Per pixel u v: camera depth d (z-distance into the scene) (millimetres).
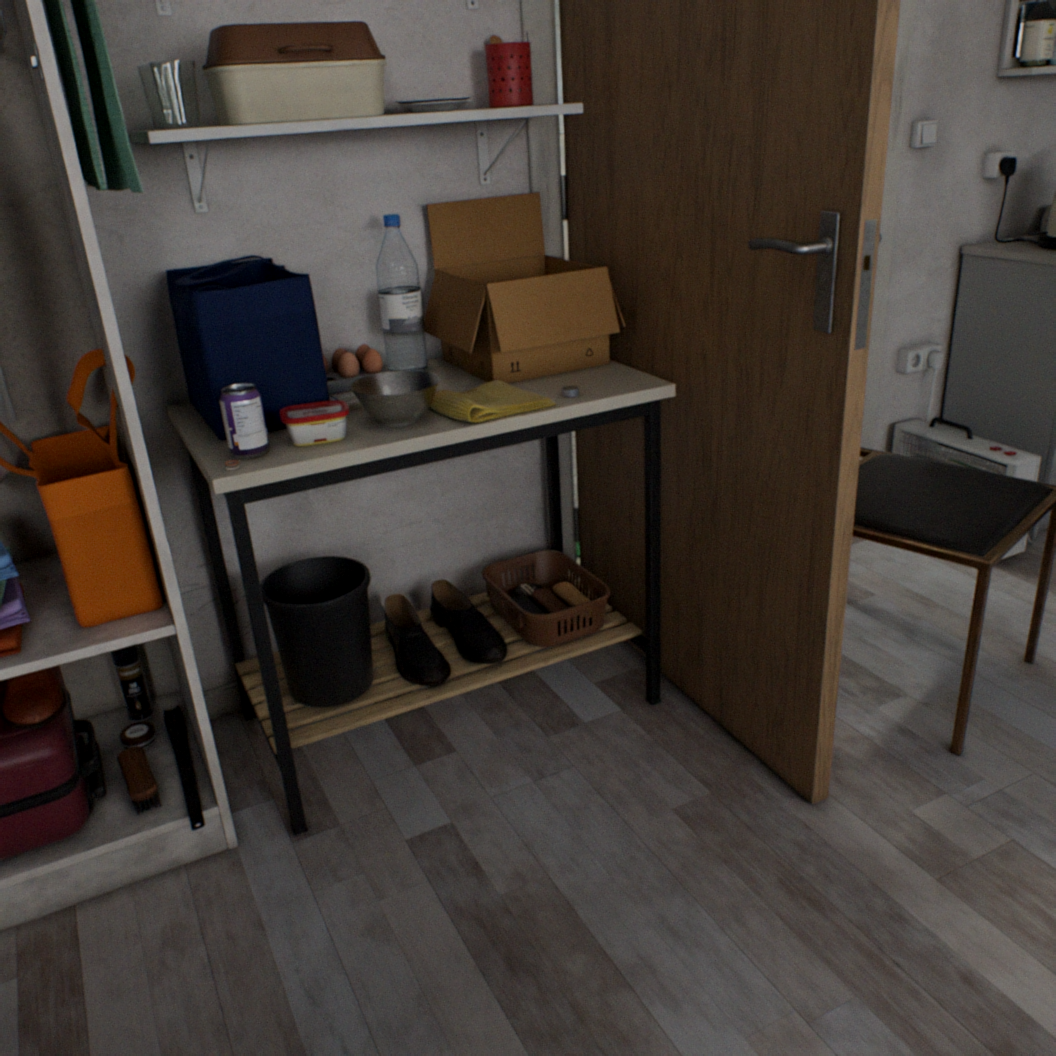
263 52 1578
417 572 2331
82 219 1340
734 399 1752
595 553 2441
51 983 1546
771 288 1589
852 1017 1407
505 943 1567
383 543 2261
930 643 2320
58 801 1651
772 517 1726
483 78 1994
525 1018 1437
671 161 1766
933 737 1991
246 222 1880
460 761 2008
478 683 2000
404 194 2002
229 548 2093
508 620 2203
